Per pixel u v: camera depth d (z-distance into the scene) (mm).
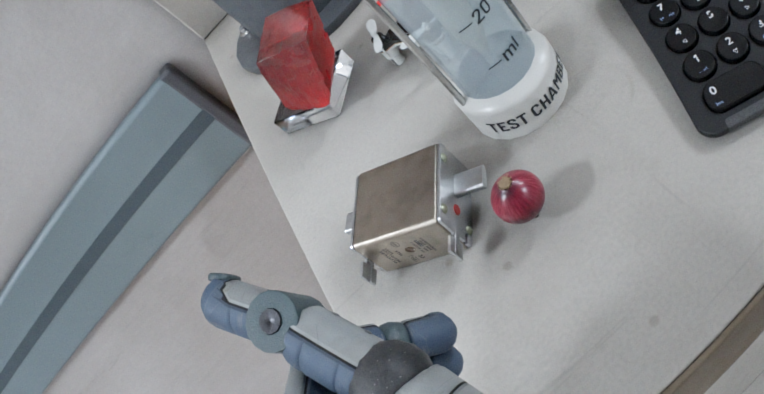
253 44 533
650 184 239
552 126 288
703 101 233
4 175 647
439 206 270
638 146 251
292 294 161
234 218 820
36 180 670
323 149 398
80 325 787
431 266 295
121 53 634
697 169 227
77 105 644
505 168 295
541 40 287
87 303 772
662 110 251
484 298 267
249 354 978
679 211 225
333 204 364
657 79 260
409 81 376
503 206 251
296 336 152
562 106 290
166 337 890
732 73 223
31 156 651
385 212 289
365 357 143
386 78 393
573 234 253
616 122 265
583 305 234
